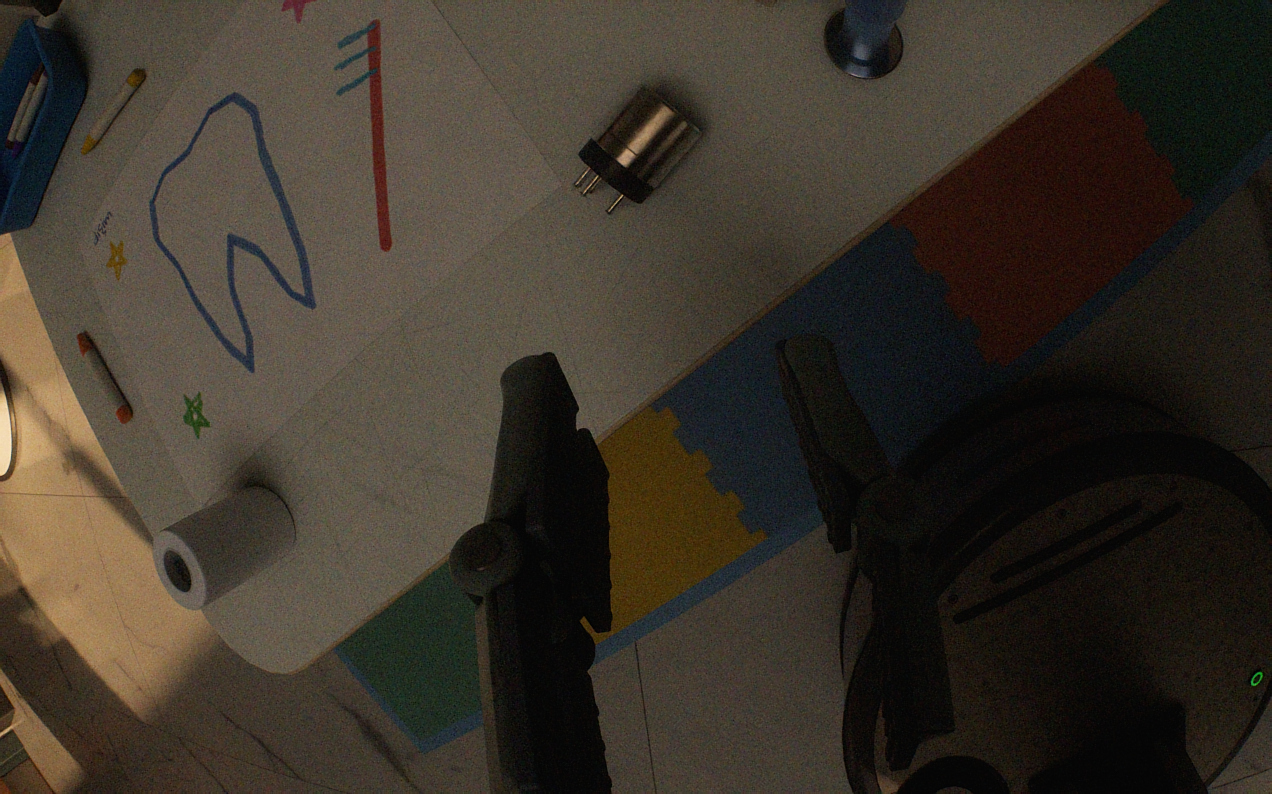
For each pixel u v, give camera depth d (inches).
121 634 50.04
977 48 8.84
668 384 11.48
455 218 11.66
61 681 58.27
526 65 10.73
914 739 3.75
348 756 44.20
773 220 10.39
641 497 33.35
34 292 15.66
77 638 53.64
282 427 13.70
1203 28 20.49
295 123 12.03
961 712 21.40
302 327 12.98
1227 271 23.43
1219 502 17.29
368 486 13.41
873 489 5.01
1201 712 18.73
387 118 11.54
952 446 26.00
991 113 9.06
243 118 12.32
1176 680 18.86
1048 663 20.18
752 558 32.77
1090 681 19.87
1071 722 20.36
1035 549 19.56
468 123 11.20
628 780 38.05
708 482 32.35
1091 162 24.38
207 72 12.30
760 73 9.87
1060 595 19.61
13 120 14.28
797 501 31.48
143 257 13.89
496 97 10.98
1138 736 19.43
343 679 42.10
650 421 32.38
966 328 27.78
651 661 35.62
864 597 25.26
